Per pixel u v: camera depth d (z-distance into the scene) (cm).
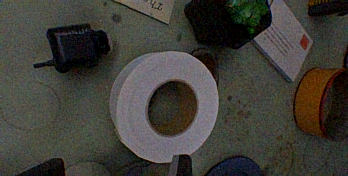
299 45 45.9
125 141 26.6
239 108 42.0
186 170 8.1
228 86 40.0
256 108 44.2
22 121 25.8
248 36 29.9
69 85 27.7
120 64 30.4
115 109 26.1
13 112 25.3
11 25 24.2
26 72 25.4
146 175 34.6
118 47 29.9
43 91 26.4
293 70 46.0
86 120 29.3
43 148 27.3
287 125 49.7
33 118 26.3
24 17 24.6
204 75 30.7
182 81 29.2
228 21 27.8
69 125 28.4
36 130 26.6
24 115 25.8
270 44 41.7
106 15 28.7
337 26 53.8
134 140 27.1
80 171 27.0
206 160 39.9
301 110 47.9
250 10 25.5
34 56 25.5
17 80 25.1
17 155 26.1
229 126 41.4
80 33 22.2
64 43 21.6
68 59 22.0
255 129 44.9
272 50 42.2
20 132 25.9
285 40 43.6
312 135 55.3
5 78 24.6
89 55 22.7
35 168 9.1
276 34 42.1
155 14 31.3
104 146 30.9
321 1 44.9
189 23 34.5
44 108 26.7
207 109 31.9
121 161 32.3
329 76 45.1
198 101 30.9
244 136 43.6
